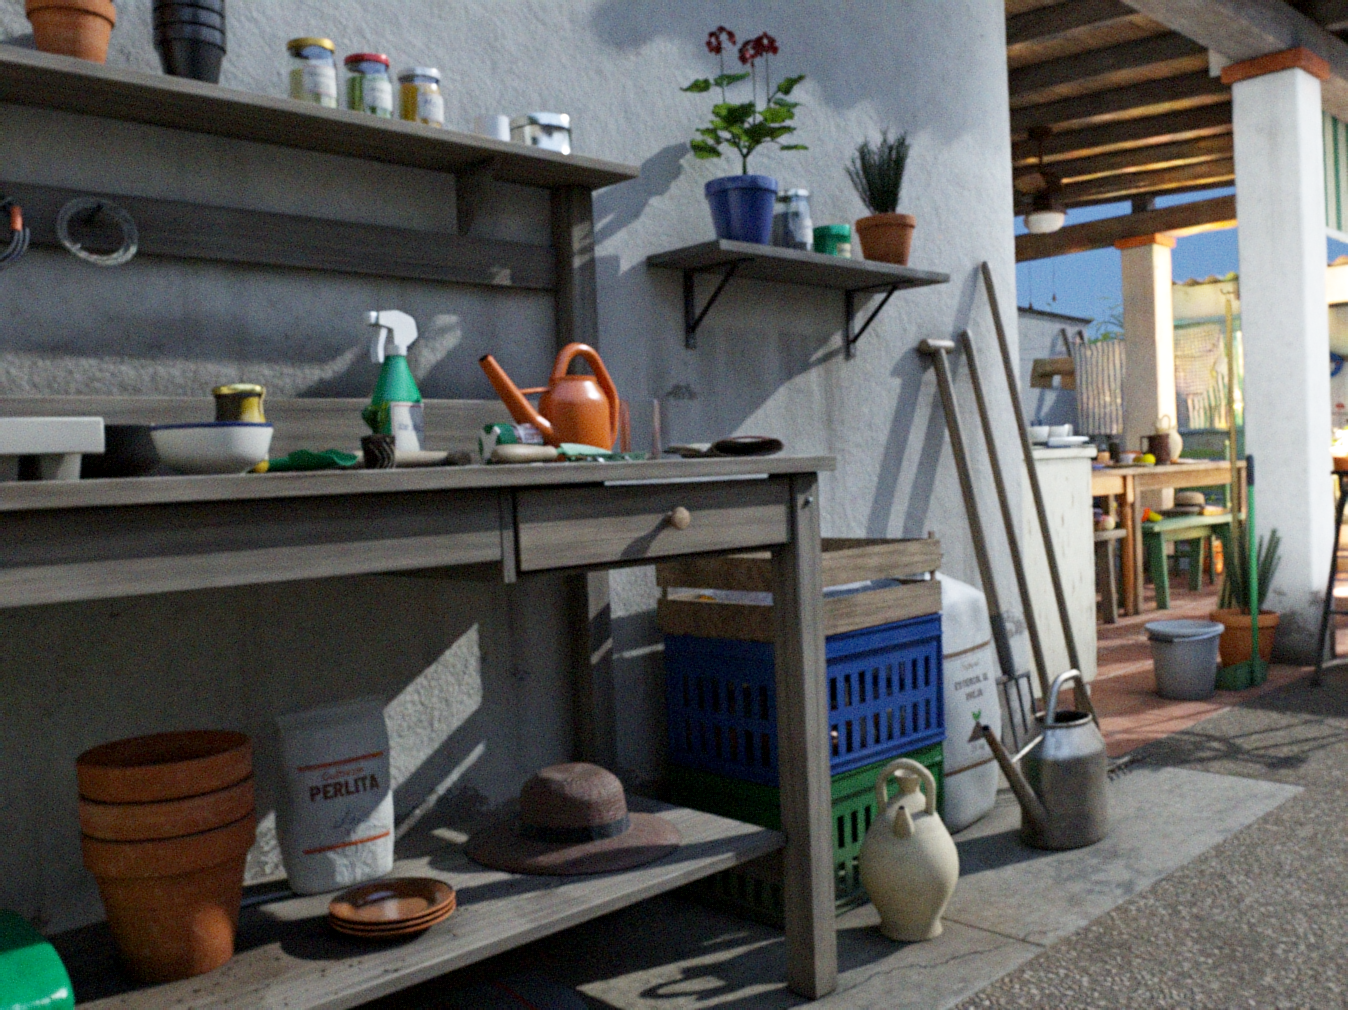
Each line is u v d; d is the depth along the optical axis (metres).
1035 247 8.659
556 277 2.200
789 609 1.837
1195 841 2.509
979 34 3.258
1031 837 2.522
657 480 2.411
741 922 2.178
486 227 2.129
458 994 1.760
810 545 1.839
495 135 1.972
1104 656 4.859
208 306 1.779
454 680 2.073
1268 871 2.308
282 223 1.831
